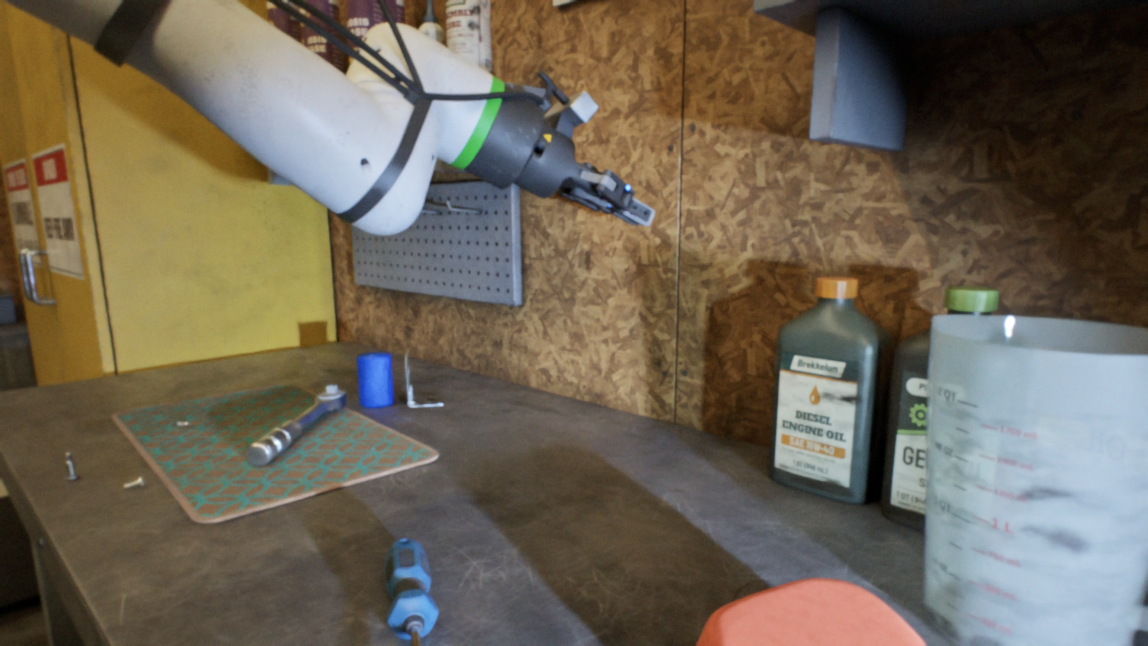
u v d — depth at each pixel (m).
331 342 1.552
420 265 1.245
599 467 0.752
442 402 1.006
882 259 0.694
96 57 1.168
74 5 0.448
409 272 1.274
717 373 0.855
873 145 0.606
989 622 0.414
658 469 0.745
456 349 1.245
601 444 0.827
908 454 0.593
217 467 0.744
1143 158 0.542
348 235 1.466
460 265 1.159
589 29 0.918
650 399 0.938
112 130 1.198
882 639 0.353
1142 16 0.530
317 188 0.572
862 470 0.643
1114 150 0.554
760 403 0.818
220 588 0.511
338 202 0.585
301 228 1.466
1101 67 0.552
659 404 0.928
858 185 0.700
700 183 0.832
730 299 0.826
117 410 0.984
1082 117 0.565
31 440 0.853
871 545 0.572
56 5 0.447
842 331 0.634
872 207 0.694
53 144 1.255
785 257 0.768
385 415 0.952
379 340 1.438
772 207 0.770
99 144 1.187
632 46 0.873
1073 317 0.589
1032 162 0.594
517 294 1.076
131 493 0.688
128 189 1.227
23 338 1.889
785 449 0.690
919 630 0.455
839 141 0.567
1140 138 0.542
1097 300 0.576
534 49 0.996
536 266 1.061
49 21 0.463
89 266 1.203
